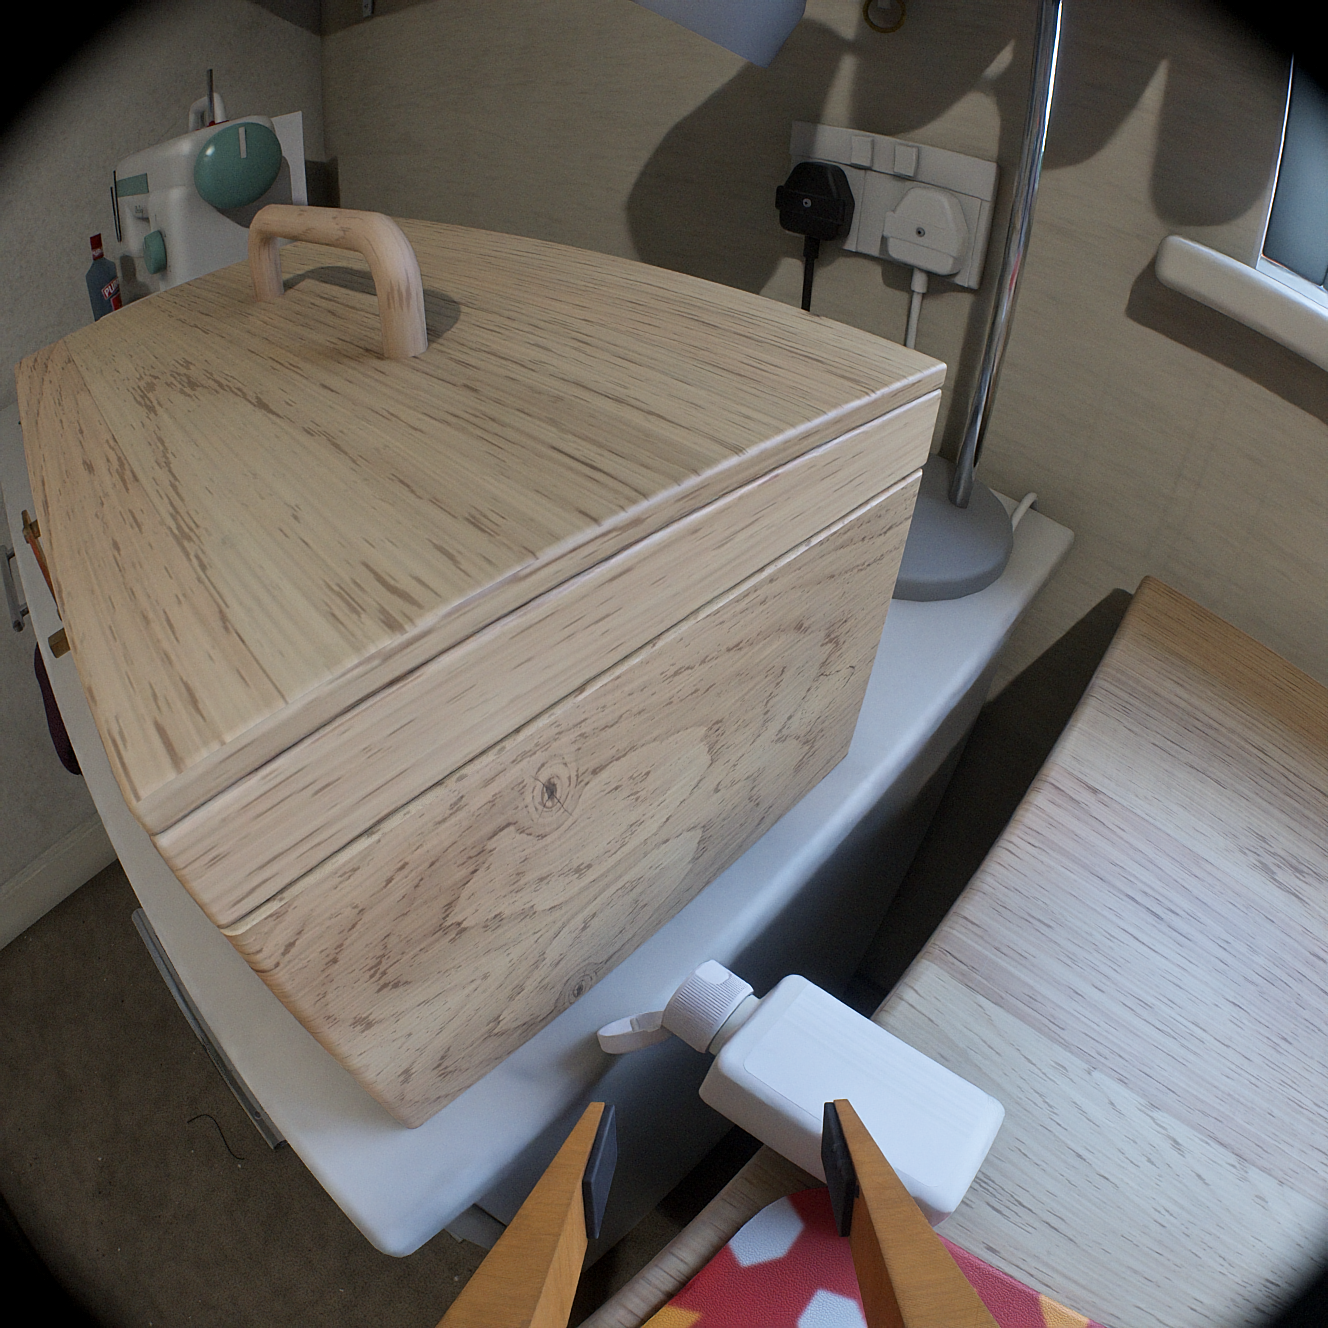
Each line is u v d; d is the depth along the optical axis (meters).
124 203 0.461
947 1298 0.075
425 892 0.140
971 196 0.378
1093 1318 0.139
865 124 0.398
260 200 0.415
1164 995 0.216
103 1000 0.855
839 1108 0.142
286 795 0.103
